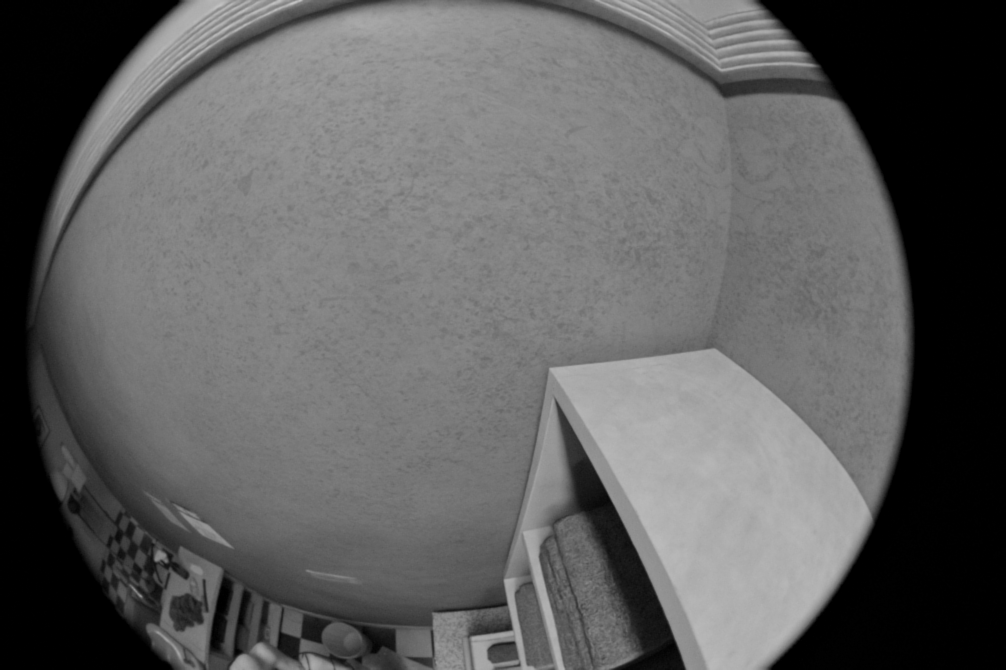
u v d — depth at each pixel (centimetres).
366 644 86.0
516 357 27.2
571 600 19.2
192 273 18.9
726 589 5.1
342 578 53.5
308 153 16.9
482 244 22.2
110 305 16.2
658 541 9.5
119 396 22.7
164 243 16.5
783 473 9.4
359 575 52.6
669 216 22.1
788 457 10.4
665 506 11.3
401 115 16.7
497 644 45.0
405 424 29.4
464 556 47.9
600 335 27.2
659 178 20.3
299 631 89.3
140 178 11.4
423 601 68.7
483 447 32.2
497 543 46.0
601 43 13.6
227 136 14.0
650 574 8.9
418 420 29.3
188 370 23.3
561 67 15.3
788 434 12.3
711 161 19.1
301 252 20.5
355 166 18.1
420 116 17.0
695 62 12.3
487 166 19.4
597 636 12.9
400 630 110.4
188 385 24.2
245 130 14.3
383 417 28.7
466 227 21.4
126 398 23.2
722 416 16.9
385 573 51.5
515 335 26.1
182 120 10.7
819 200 7.8
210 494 35.2
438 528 40.7
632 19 10.1
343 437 29.5
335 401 27.2
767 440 12.9
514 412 30.2
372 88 15.2
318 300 22.5
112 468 34.8
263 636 65.3
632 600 15.2
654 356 29.5
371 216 20.1
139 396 23.6
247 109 13.3
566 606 19.1
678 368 24.3
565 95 16.7
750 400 17.8
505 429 31.2
